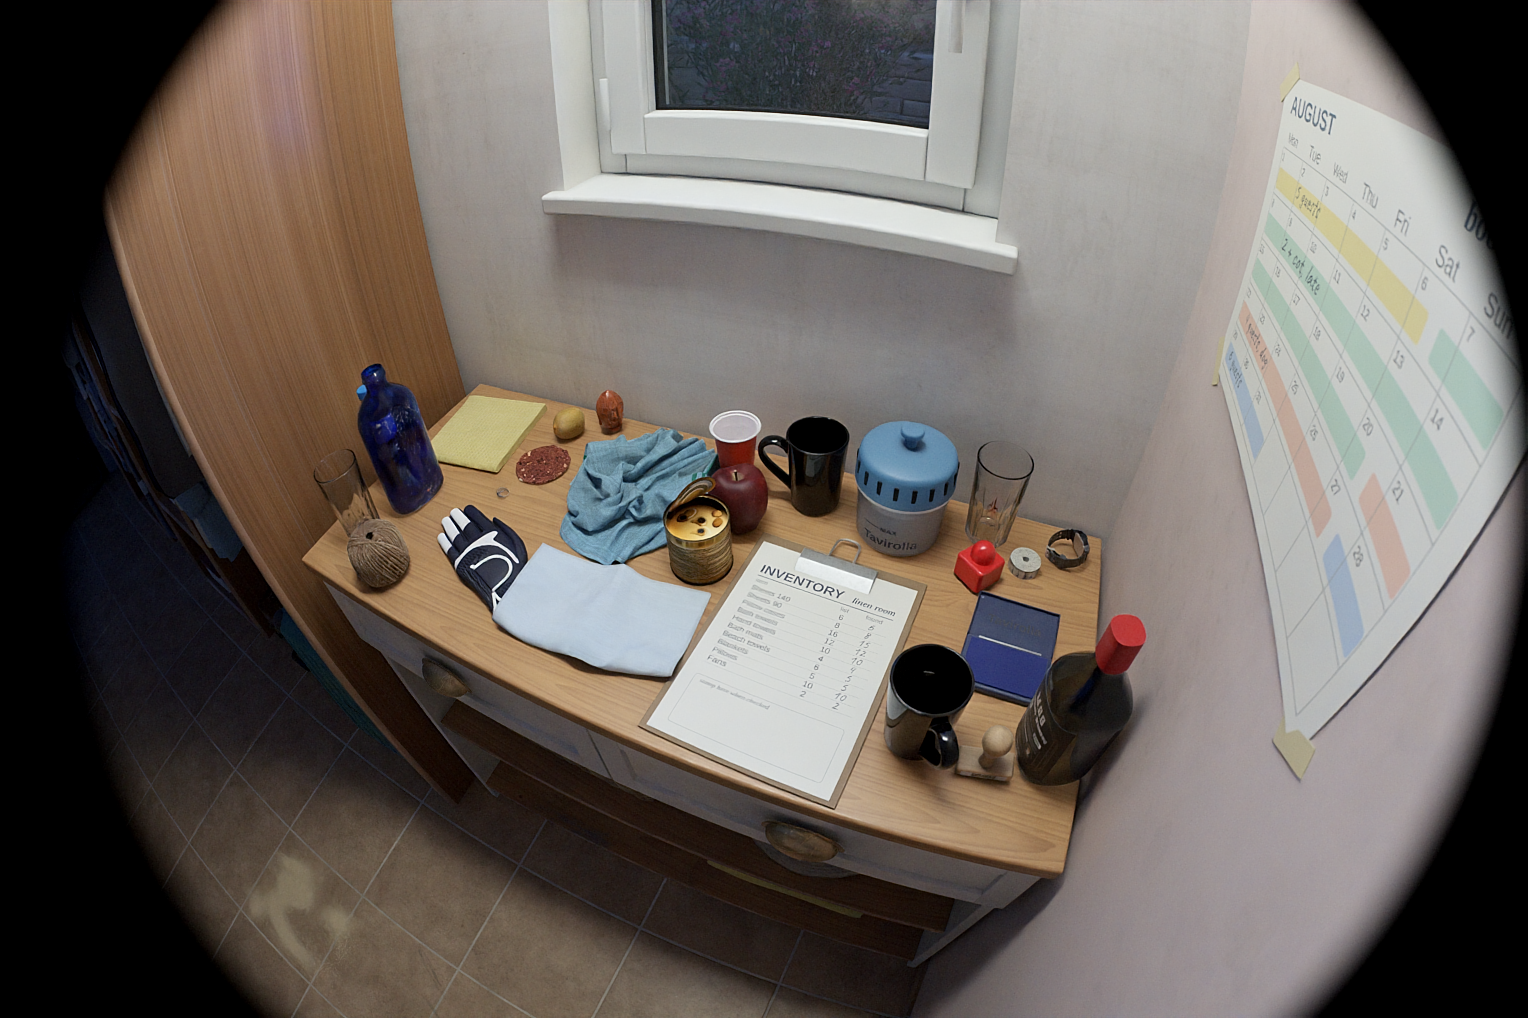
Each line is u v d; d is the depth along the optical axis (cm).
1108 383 76.5
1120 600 74.7
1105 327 72.2
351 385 93.8
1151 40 49.1
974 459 91.6
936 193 78.7
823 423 90.9
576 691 71.6
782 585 83.2
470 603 80.2
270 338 75.0
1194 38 46.7
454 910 120.8
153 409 95.2
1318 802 21.3
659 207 81.4
